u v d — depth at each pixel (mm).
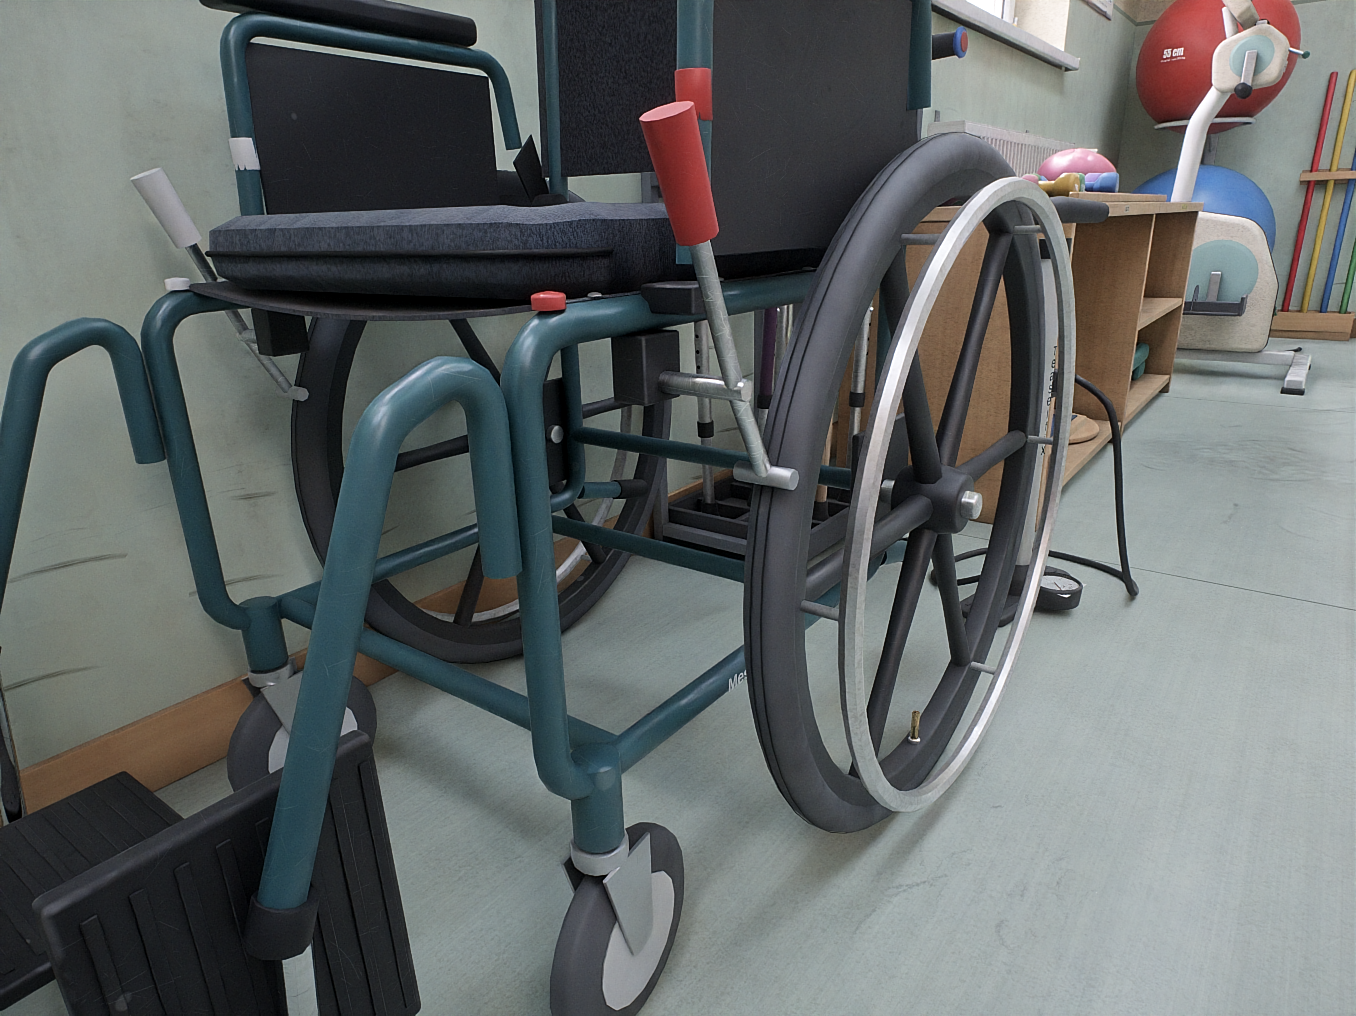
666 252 517
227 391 881
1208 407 2443
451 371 383
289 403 937
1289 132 3553
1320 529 1510
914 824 809
